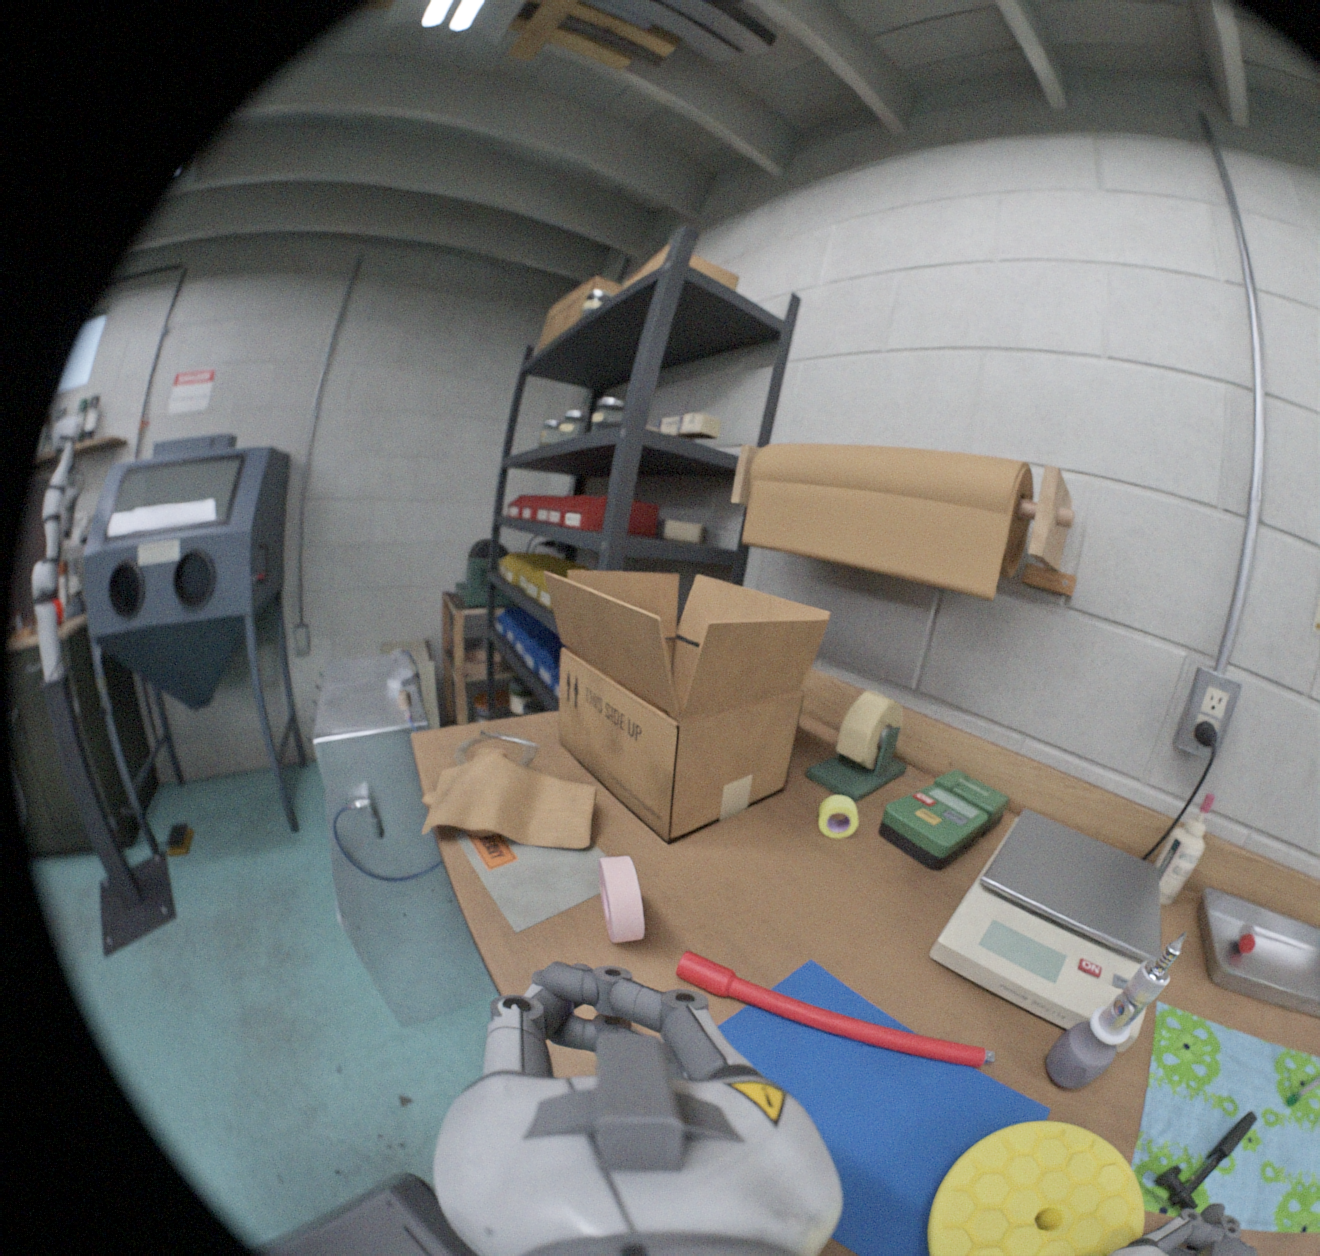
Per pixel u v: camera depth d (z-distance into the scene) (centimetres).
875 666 80.9
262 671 104.4
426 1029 65.0
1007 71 33.0
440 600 173.2
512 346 153.0
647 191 86.4
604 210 104.9
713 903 38.0
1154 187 30.9
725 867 43.3
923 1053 24.5
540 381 172.1
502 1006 10.6
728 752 48.1
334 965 63.9
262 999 37.5
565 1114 5.1
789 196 79.5
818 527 65.1
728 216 93.5
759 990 27.9
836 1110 20.5
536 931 29.1
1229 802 44.1
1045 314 52.3
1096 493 53.8
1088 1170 12.4
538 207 87.3
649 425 120.7
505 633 133.3
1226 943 34.2
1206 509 43.8
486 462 169.0
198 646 56.7
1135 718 53.6
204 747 78.3
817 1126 19.2
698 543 98.7
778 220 82.4
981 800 57.1
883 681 80.6
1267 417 34.0
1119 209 37.2
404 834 62.8
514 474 182.1
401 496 142.0
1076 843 45.2
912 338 67.8
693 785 45.0
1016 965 30.9
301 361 77.2
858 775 65.3
